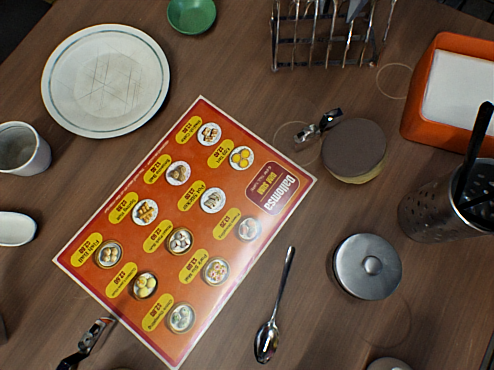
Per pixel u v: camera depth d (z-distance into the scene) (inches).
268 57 22.08
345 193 19.72
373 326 17.93
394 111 20.94
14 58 22.38
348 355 17.62
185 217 19.50
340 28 22.50
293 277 18.60
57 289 18.72
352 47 22.13
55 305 18.52
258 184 19.91
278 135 20.71
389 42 22.15
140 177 20.16
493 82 19.06
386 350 17.65
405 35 22.25
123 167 20.39
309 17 22.01
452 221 14.75
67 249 19.20
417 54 21.89
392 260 16.25
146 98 21.12
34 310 18.49
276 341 17.59
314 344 17.77
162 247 19.10
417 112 17.98
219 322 18.11
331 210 19.48
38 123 21.21
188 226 19.37
